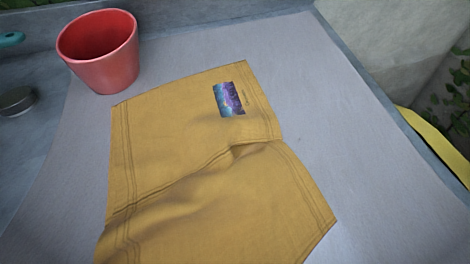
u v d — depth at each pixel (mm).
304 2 592
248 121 355
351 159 342
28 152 345
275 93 416
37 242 289
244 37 510
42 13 430
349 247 281
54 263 279
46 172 325
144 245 266
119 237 249
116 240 249
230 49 485
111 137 352
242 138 342
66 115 376
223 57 470
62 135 355
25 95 376
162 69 446
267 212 284
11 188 322
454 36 943
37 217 300
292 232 282
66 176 320
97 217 293
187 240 269
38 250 286
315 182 320
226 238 276
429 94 1119
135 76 420
